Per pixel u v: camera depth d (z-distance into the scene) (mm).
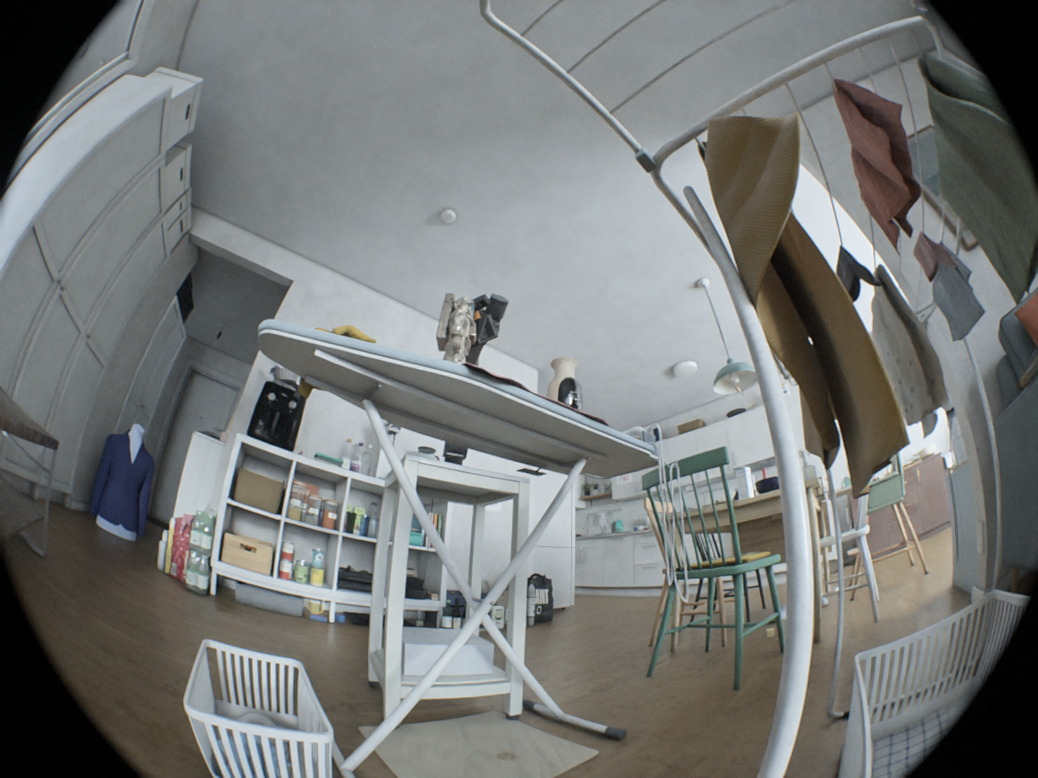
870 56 551
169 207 1295
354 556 1986
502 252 2521
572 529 3487
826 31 609
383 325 2832
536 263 2607
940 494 1373
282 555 1489
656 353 3587
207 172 1552
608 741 511
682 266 2508
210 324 3030
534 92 1457
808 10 551
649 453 1032
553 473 3609
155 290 1531
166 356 2089
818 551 961
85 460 832
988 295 328
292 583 1369
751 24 823
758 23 799
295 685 577
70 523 446
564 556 3268
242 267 2336
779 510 1195
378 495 2288
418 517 701
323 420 2210
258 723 268
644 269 2582
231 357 3642
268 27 802
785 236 222
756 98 214
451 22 1071
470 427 877
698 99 1350
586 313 3096
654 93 1379
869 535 1956
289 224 2164
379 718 553
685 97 1359
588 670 1128
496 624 2039
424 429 908
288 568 1415
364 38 1075
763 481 1278
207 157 1442
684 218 369
